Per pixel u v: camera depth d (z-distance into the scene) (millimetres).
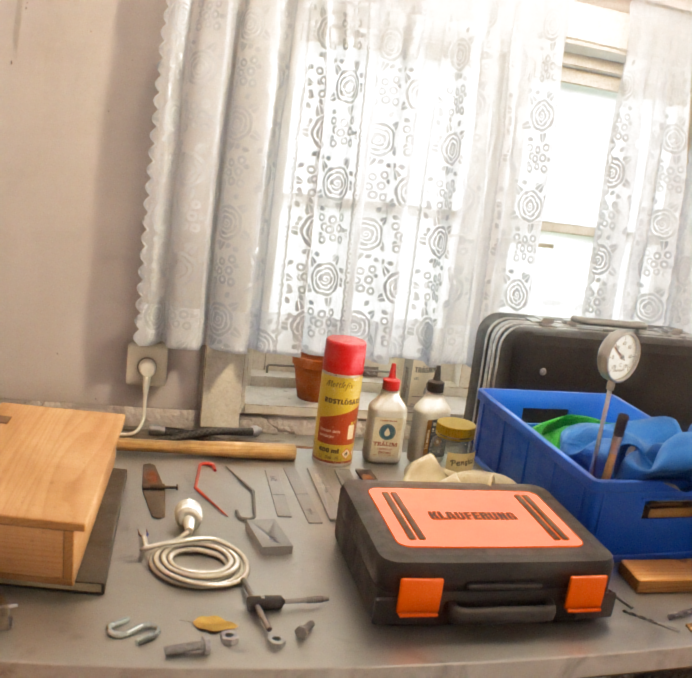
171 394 1918
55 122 1732
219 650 879
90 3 1692
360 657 900
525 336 1688
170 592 979
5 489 964
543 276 2294
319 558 1113
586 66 2102
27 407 1239
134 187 1799
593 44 1940
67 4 1682
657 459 1152
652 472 1138
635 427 1352
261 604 961
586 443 1328
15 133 1719
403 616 944
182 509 1127
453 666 908
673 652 976
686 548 1213
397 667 893
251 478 1342
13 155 1728
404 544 989
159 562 1020
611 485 1143
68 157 1754
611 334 1168
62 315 1827
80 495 981
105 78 1734
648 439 1326
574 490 1196
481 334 1824
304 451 1486
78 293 1824
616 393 1757
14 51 1680
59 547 916
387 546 983
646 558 1194
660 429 1328
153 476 1293
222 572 1017
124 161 1782
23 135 1723
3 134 1713
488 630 982
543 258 2283
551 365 1709
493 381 1745
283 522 1204
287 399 2029
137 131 1774
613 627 1012
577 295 2329
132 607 935
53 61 1703
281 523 1200
